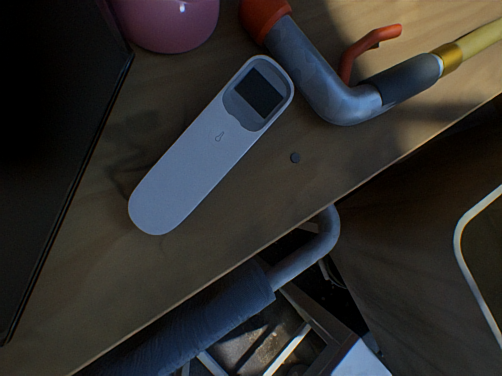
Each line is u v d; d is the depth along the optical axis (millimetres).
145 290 172
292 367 1047
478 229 641
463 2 263
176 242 179
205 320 217
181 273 178
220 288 245
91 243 166
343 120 195
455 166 383
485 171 306
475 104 255
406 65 203
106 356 235
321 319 433
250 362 1016
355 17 230
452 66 218
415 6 248
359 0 233
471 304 245
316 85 185
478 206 245
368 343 937
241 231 190
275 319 1053
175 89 187
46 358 156
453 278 250
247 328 1030
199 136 155
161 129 183
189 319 222
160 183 155
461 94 252
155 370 201
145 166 178
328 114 193
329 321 415
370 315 521
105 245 168
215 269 183
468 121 770
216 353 990
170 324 225
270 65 155
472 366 293
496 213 634
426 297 308
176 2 157
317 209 206
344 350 350
